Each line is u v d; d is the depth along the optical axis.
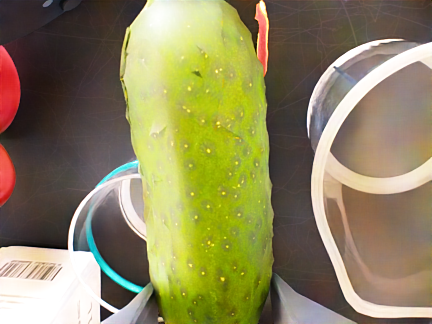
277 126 0.345
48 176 0.370
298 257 0.367
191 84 0.163
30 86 0.355
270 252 0.203
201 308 0.190
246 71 0.170
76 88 0.352
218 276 0.184
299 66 0.333
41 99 0.356
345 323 0.161
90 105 0.354
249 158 0.177
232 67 0.166
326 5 0.322
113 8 0.336
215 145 0.170
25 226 0.382
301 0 0.323
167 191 0.182
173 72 0.164
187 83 0.163
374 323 0.374
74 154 0.364
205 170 0.173
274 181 0.355
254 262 0.190
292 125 0.344
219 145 0.170
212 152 0.170
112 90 0.350
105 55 0.344
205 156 0.171
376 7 0.320
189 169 0.173
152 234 0.197
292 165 0.351
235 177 0.175
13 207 0.379
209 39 0.163
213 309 0.190
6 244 0.388
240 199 0.178
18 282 0.334
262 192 0.187
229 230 0.180
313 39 0.328
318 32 0.327
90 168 0.366
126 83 0.179
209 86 0.164
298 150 0.347
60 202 0.375
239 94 0.169
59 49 0.346
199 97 0.165
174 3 0.167
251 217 0.183
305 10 0.324
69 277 0.343
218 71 0.164
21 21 0.279
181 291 0.192
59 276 0.344
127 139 0.357
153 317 0.207
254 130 0.176
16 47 0.349
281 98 0.340
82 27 0.341
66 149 0.364
